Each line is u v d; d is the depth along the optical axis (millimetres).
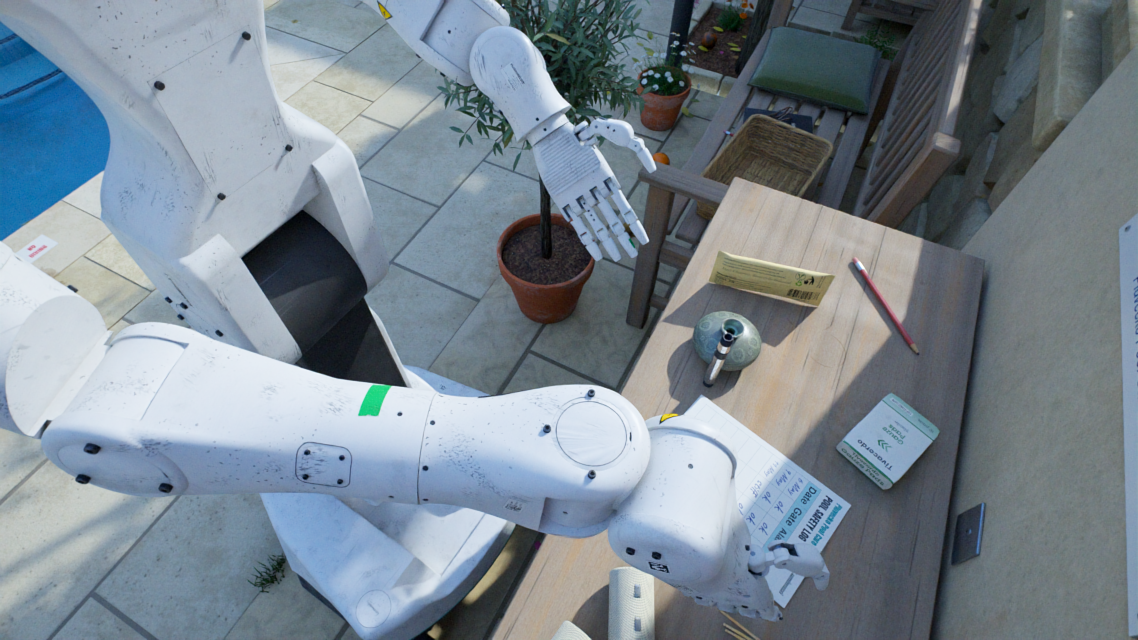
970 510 649
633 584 587
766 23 2449
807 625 608
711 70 2693
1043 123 884
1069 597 460
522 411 394
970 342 808
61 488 1599
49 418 362
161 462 362
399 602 1095
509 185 2287
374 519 1259
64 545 1514
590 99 1217
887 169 1400
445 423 391
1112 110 731
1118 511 449
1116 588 420
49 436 349
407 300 1968
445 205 2223
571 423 390
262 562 1492
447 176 2315
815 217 943
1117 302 559
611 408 400
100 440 345
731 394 761
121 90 381
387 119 2516
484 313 1939
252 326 579
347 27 2931
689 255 1563
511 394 412
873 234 922
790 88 1882
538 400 399
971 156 1368
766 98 1918
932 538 659
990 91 1343
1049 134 872
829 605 619
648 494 387
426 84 2663
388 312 1940
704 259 891
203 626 1409
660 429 419
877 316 832
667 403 753
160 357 385
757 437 723
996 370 738
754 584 472
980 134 1333
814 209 953
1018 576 530
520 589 626
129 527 1541
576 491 367
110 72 368
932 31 1717
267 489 394
